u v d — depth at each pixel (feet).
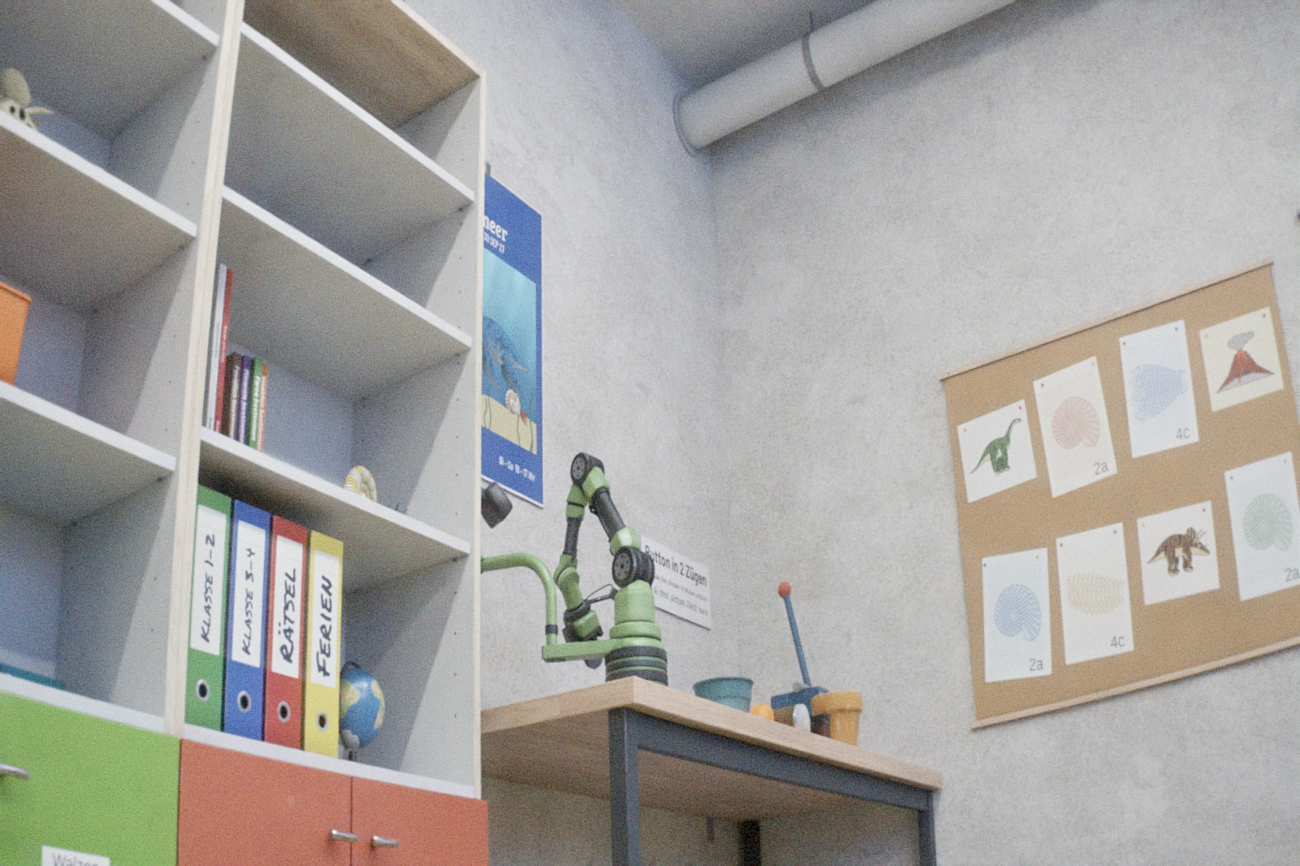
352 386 8.448
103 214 5.914
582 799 10.237
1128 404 10.966
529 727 7.612
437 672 7.594
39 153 5.414
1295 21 10.606
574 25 12.544
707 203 14.451
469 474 7.802
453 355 8.127
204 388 6.452
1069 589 10.944
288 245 6.852
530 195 11.263
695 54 14.234
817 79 13.260
